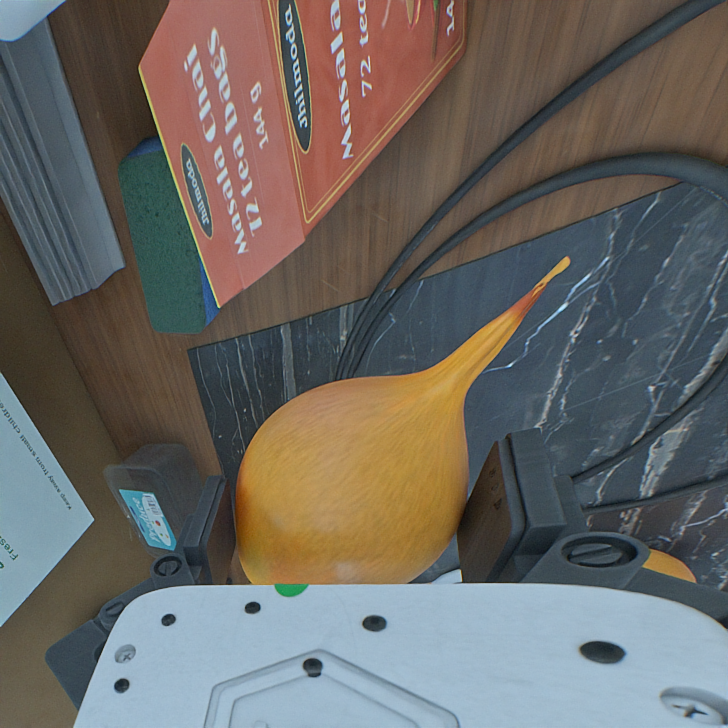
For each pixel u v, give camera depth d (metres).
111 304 0.487
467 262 0.304
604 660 0.067
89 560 0.697
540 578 0.094
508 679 0.068
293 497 0.125
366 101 0.228
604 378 0.309
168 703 0.080
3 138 0.414
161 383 0.517
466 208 0.291
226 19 0.198
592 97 0.251
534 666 0.068
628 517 0.357
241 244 0.240
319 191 0.223
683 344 0.286
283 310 0.381
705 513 0.336
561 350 0.309
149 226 0.373
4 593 0.491
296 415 0.130
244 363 0.432
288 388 0.423
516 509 0.105
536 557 0.103
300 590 0.088
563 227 0.278
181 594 0.098
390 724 0.068
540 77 0.255
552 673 0.067
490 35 0.256
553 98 0.256
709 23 0.231
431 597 0.080
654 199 0.259
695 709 0.064
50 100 0.390
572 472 0.352
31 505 0.496
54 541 0.528
